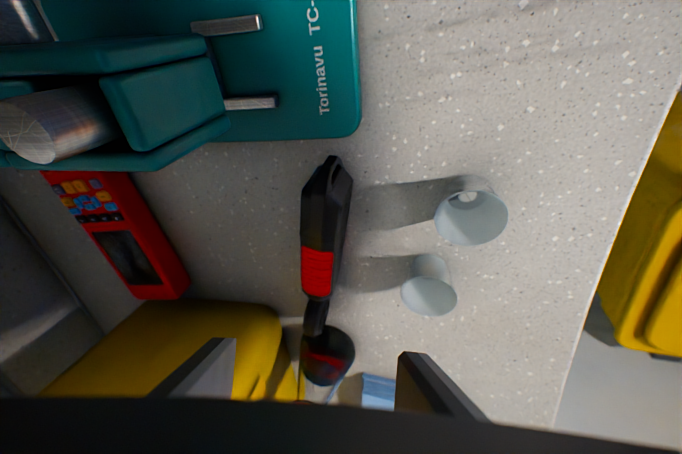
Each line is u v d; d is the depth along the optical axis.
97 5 0.255
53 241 0.442
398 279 0.336
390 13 0.223
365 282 0.349
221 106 0.187
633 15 0.200
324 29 0.222
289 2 0.220
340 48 0.225
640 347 0.655
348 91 0.237
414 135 0.257
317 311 0.335
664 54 0.206
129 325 0.406
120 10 0.252
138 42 0.140
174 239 0.388
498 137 0.245
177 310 0.417
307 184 0.254
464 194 0.263
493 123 0.241
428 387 0.086
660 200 0.560
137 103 0.137
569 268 0.285
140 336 0.388
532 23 0.210
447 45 0.224
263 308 0.401
